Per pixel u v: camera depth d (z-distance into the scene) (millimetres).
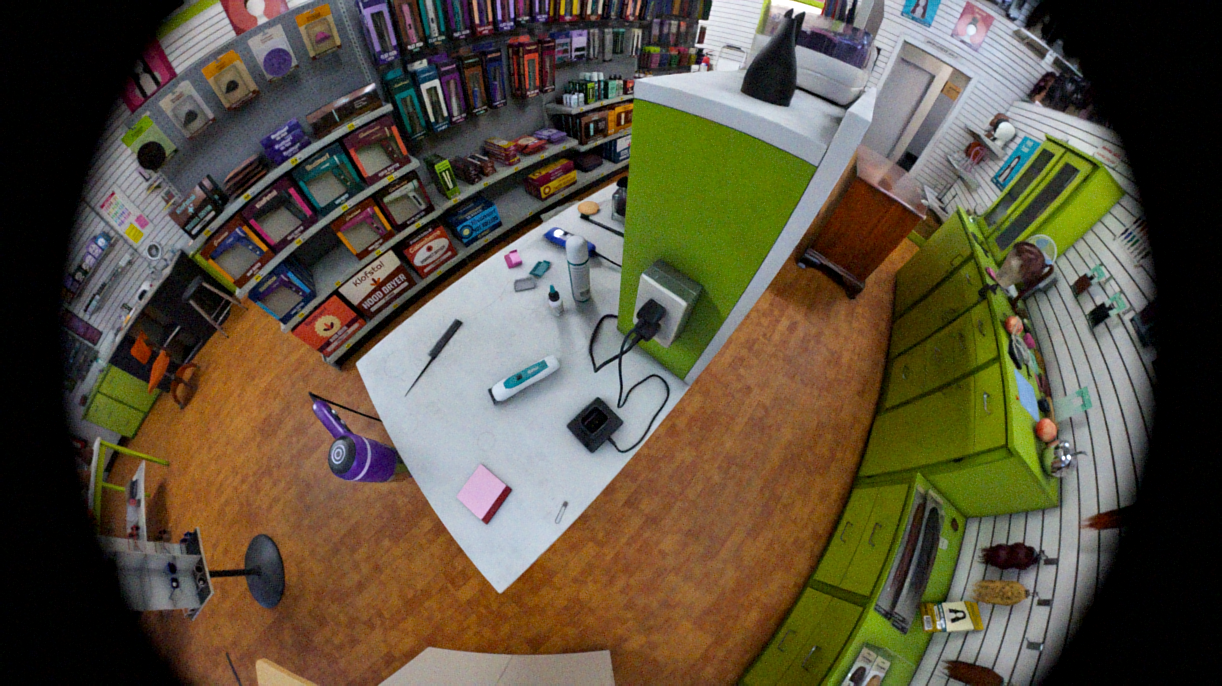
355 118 853
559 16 1224
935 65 1729
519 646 829
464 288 662
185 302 1107
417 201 1363
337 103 744
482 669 639
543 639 854
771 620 864
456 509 412
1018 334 613
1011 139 904
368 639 729
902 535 656
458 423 491
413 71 948
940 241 1408
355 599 826
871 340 1636
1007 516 430
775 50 148
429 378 537
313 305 1132
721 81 227
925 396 1000
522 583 983
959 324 935
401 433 474
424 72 967
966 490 592
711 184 234
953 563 539
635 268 409
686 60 2338
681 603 943
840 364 1539
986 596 300
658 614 921
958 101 1326
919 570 539
